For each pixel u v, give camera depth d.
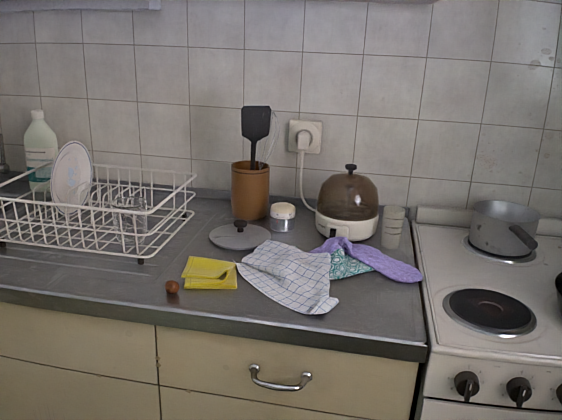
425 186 1.341
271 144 1.302
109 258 1.095
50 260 1.084
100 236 1.209
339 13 1.235
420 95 1.265
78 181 1.285
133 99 1.413
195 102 1.382
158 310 0.908
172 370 0.979
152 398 1.014
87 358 1.011
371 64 1.262
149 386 1.004
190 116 1.399
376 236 1.244
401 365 0.877
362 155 1.345
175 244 1.179
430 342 0.849
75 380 1.039
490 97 1.235
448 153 1.301
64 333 0.999
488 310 0.929
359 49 1.255
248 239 1.165
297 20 1.259
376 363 0.885
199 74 1.353
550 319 0.915
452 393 0.859
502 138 1.262
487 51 1.200
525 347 0.833
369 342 0.848
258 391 0.957
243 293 0.965
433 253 1.169
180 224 1.287
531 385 0.825
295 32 1.270
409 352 0.840
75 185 1.274
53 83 1.443
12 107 1.495
